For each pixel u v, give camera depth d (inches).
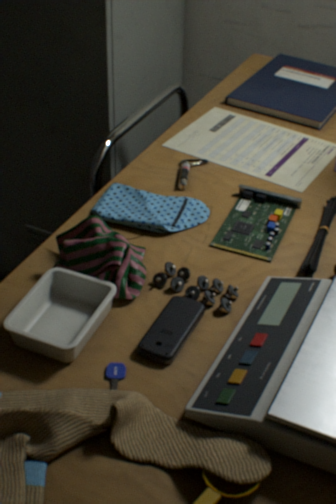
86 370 34.29
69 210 76.54
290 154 51.74
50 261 41.09
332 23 67.72
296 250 42.38
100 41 62.12
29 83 68.85
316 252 40.99
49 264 40.87
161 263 41.13
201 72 78.13
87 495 28.57
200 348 35.66
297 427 28.67
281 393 30.03
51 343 33.53
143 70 69.93
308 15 68.42
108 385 33.55
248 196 46.30
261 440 30.00
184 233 43.55
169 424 31.44
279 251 42.26
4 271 90.01
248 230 43.49
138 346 34.94
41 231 80.41
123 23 63.23
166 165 50.10
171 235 43.35
